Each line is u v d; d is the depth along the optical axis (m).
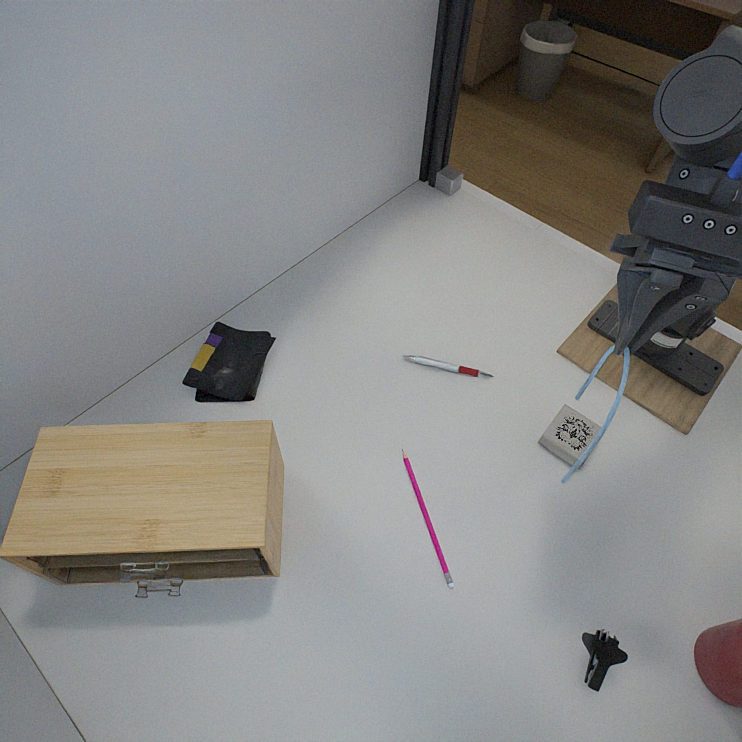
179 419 0.739
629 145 2.766
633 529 0.663
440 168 1.036
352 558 0.636
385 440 0.727
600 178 2.594
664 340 0.760
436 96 0.914
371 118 0.842
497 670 0.571
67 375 0.683
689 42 2.703
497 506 0.677
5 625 0.573
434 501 0.679
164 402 0.754
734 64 0.311
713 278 0.368
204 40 0.559
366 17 0.710
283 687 0.558
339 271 0.911
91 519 0.525
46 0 0.436
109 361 0.724
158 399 0.757
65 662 0.566
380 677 0.565
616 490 0.692
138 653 0.572
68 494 0.540
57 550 0.507
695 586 0.625
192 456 0.567
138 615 0.594
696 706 0.554
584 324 0.842
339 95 0.758
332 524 0.659
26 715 0.467
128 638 0.581
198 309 0.798
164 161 0.608
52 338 0.633
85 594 0.605
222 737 0.531
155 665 0.566
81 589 0.608
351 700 0.552
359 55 0.741
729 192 0.316
